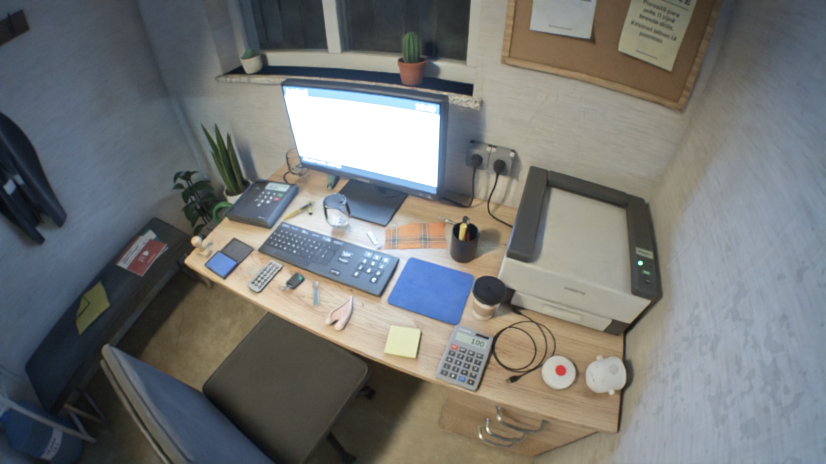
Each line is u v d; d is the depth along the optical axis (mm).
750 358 312
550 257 724
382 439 1203
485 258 953
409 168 943
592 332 778
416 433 1225
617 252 734
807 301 234
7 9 437
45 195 841
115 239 1302
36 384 754
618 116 756
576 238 765
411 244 986
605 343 753
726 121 493
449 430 1184
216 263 904
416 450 1174
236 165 1344
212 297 1654
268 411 854
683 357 488
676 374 490
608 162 859
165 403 537
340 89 831
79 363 881
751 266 365
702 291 492
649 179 834
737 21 431
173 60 1190
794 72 281
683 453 370
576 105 787
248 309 1616
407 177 971
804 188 268
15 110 640
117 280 1189
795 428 188
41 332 905
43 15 600
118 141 1191
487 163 973
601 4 576
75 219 1053
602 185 869
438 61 962
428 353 749
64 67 794
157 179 1488
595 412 632
